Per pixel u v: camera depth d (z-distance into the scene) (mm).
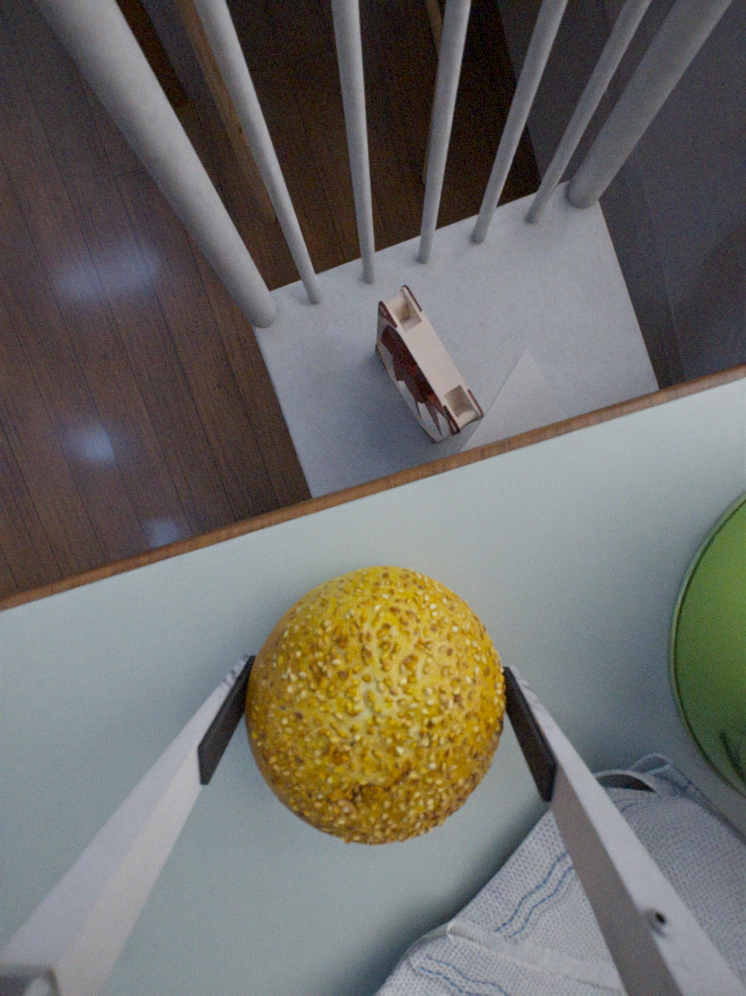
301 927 123
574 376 399
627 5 229
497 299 389
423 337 274
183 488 841
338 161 795
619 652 118
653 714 121
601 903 61
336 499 113
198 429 831
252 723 91
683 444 113
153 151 199
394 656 81
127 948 121
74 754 115
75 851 118
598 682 119
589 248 388
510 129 276
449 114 247
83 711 114
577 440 112
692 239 550
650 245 613
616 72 581
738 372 115
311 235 805
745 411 113
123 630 112
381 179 801
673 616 117
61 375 812
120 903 57
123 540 846
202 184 229
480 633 96
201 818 118
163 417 827
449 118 250
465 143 801
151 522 845
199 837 119
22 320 799
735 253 501
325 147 792
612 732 121
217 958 122
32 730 114
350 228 807
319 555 112
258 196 724
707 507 115
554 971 118
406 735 80
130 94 174
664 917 51
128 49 163
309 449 395
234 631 113
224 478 843
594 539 115
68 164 777
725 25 441
